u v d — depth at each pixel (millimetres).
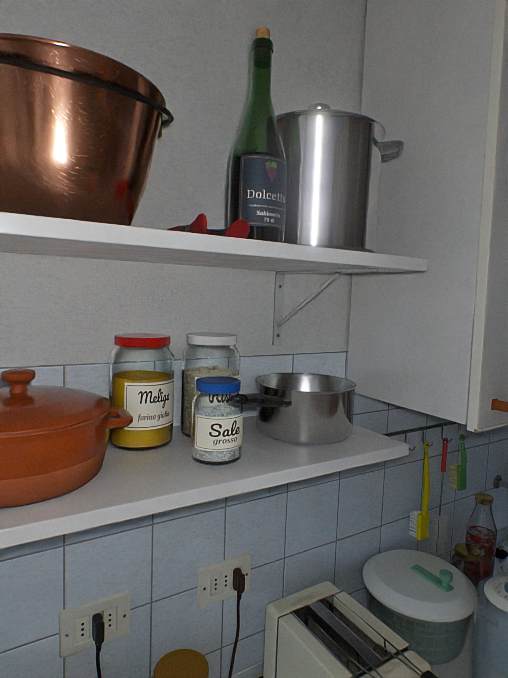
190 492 568
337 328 1039
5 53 442
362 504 1125
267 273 926
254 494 951
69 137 476
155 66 771
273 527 985
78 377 744
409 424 1191
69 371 736
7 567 715
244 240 561
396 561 1090
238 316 900
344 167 685
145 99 506
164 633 870
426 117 861
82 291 743
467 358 798
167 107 788
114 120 499
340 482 1080
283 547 1006
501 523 1476
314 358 1002
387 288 948
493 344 794
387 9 936
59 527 489
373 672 744
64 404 553
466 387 801
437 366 849
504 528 1492
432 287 856
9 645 727
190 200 826
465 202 797
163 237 507
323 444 763
